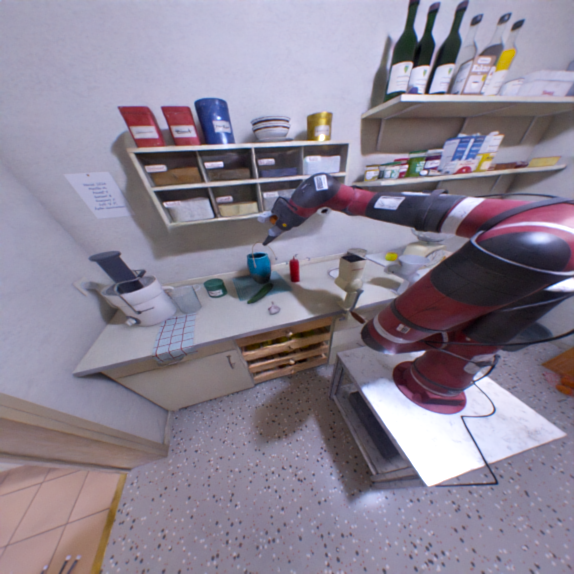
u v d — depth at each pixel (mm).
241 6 588
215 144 676
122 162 739
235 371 1021
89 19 534
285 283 1089
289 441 1002
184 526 775
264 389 1264
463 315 284
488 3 734
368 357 793
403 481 569
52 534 782
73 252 831
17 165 671
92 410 685
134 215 862
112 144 701
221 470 920
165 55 607
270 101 743
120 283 689
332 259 1341
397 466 799
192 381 967
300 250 1237
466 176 967
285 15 621
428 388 591
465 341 461
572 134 1086
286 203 529
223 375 1013
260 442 1008
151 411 991
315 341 1065
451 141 968
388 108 752
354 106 826
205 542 737
